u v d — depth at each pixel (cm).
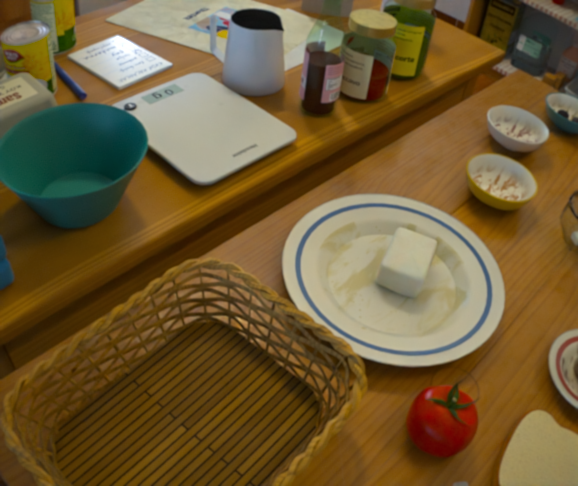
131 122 66.6
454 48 108.1
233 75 85.6
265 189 75.1
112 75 86.9
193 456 48.2
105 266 60.7
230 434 50.2
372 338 57.8
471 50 108.6
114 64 89.3
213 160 72.1
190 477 46.8
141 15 104.4
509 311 64.6
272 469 48.2
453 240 69.2
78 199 56.9
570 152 90.5
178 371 54.1
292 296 60.0
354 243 69.1
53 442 46.8
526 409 55.4
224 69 87.1
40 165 66.7
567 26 251.9
